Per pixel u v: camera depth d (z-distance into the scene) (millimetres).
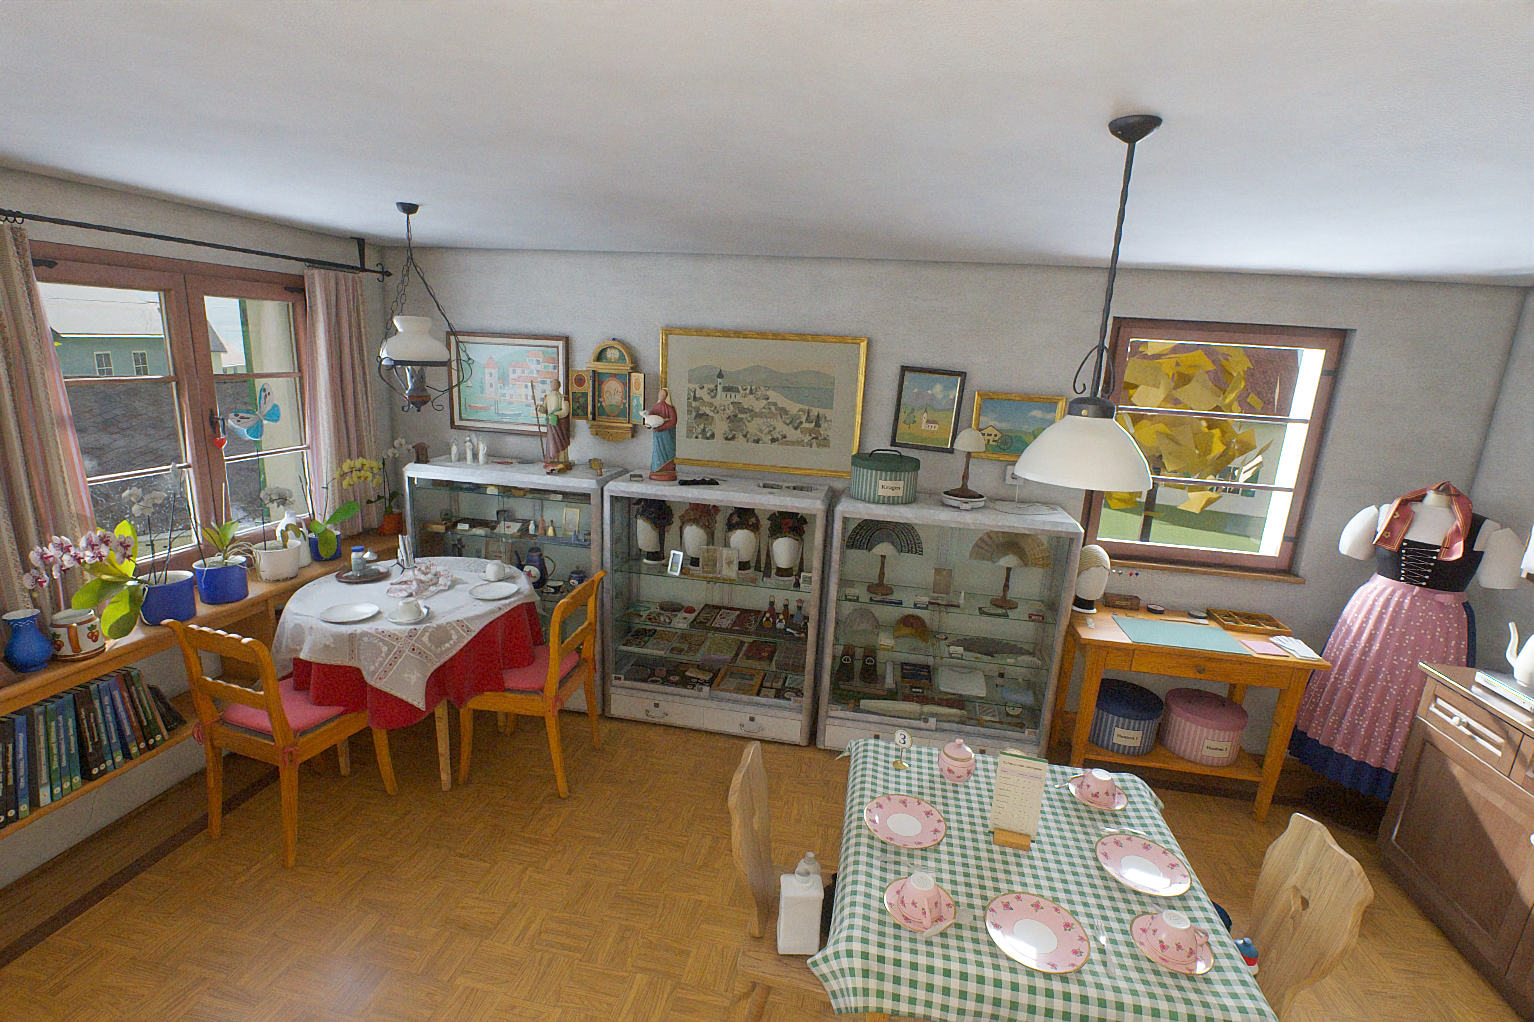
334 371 3142
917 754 1919
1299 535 3106
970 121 1260
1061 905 1407
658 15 917
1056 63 994
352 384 3251
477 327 3543
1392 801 2553
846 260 3143
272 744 2312
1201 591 3179
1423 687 2585
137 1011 1814
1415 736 2476
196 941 2042
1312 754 2878
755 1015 1610
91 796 2403
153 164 1900
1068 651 3251
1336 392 2931
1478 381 2789
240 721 2373
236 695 2284
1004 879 1472
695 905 2305
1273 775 2826
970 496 3018
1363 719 2705
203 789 2723
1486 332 2746
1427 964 2185
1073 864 1527
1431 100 1022
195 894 2213
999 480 3236
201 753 2813
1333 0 774
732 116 1306
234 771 2848
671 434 3224
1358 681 2729
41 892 2171
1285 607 3127
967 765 1780
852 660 3349
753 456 3414
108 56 1125
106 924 2074
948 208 1993
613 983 2001
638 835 2624
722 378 3355
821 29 933
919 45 964
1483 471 2828
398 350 2361
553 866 2442
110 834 2445
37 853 2247
